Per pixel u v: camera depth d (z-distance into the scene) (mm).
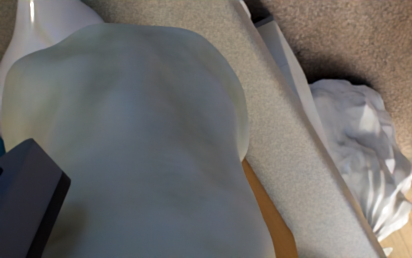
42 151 86
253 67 511
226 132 141
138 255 82
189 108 142
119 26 172
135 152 113
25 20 419
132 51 156
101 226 90
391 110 1953
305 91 1598
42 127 142
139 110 127
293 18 1682
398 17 1722
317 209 641
